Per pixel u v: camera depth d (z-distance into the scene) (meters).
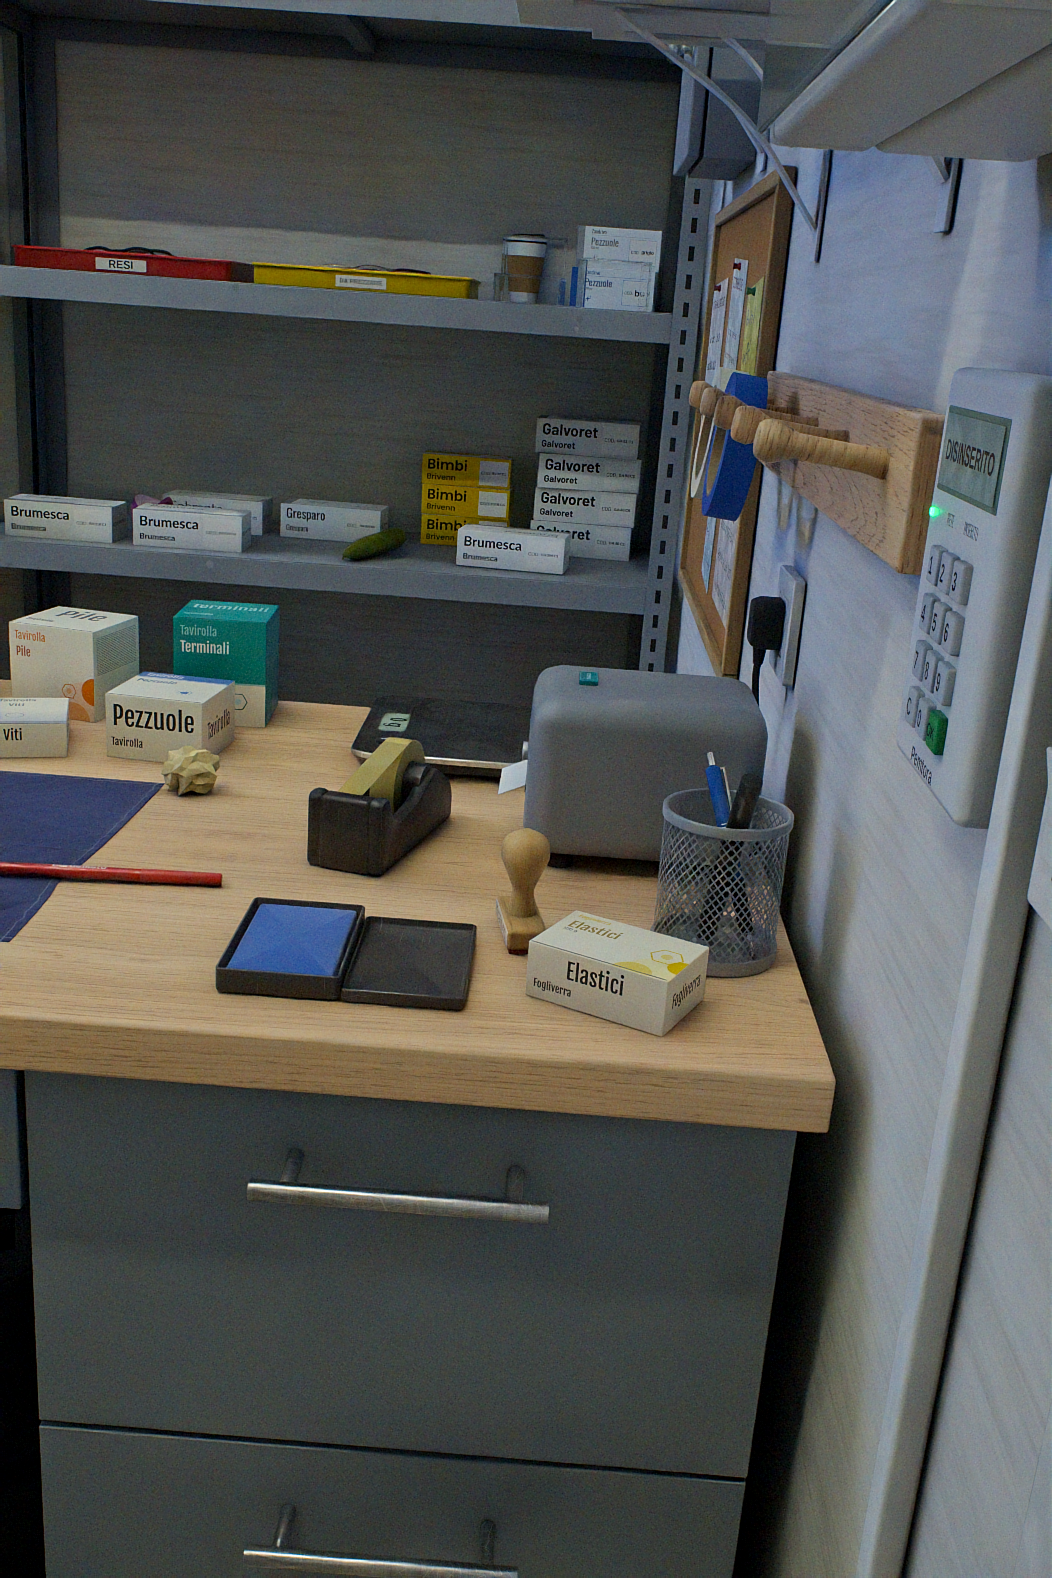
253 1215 0.869
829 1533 0.823
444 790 1.138
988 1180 0.594
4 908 0.937
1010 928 0.565
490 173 2.439
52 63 2.407
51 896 0.963
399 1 2.006
